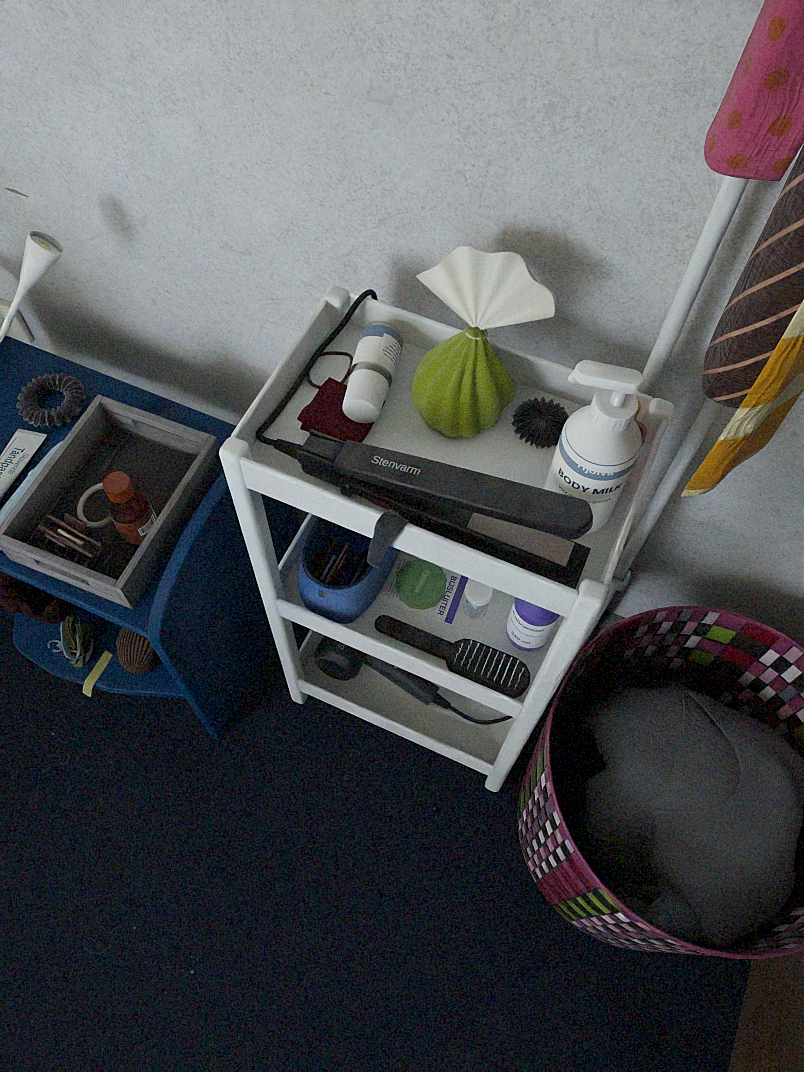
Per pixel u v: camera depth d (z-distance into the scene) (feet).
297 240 3.048
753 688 3.647
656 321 2.659
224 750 4.329
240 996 3.792
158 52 2.621
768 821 3.192
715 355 2.059
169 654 3.288
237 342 3.745
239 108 2.667
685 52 1.974
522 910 3.990
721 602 3.812
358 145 2.589
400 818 4.183
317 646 4.153
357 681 4.258
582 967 3.878
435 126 2.420
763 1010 3.809
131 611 3.208
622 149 2.237
